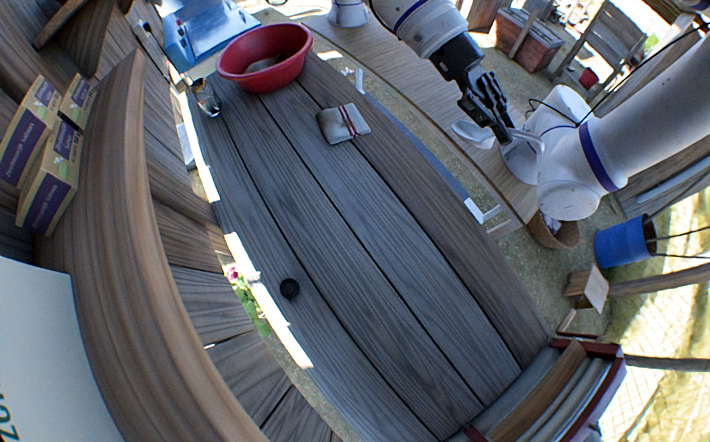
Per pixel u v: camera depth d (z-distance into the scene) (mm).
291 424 286
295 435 267
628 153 210
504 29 1884
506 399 408
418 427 412
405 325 496
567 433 181
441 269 537
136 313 57
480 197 1487
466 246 554
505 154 626
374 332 491
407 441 398
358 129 648
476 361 464
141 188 85
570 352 325
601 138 258
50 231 62
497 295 514
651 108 137
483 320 496
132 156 85
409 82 725
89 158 80
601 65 2631
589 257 1347
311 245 551
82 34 107
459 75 258
